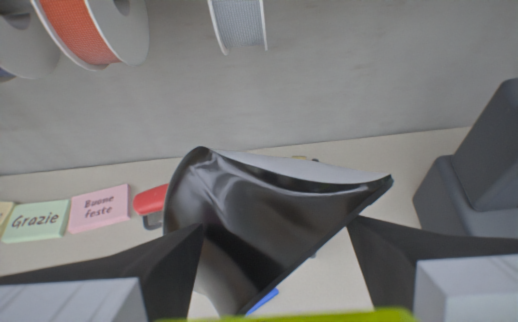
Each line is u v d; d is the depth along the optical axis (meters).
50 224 0.485
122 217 0.480
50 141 0.504
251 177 0.125
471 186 0.321
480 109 0.495
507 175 0.270
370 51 0.396
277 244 0.108
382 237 0.087
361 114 0.490
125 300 0.061
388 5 0.348
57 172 0.556
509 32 0.384
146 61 0.391
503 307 0.056
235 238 0.120
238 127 0.500
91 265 0.080
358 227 0.110
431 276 0.061
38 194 0.534
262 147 0.546
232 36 0.202
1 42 0.206
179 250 0.097
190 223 0.136
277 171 0.117
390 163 0.496
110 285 0.066
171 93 0.435
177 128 0.494
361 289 0.399
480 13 0.362
